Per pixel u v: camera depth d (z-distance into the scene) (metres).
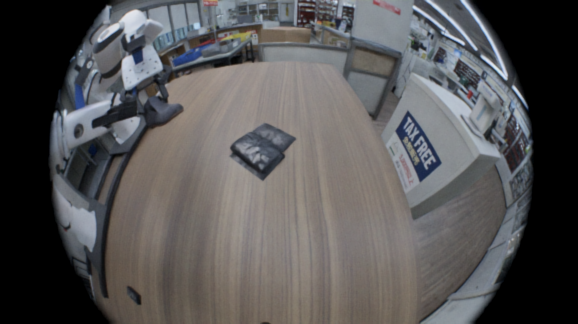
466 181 0.343
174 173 0.368
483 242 0.538
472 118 0.235
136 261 0.193
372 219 0.311
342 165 0.399
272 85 0.656
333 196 0.347
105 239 0.176
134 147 0.419
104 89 0.203
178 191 0.336
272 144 0.425
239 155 0.392
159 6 0.887
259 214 0.319
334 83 0.696
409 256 0.245
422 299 0.504
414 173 0.502
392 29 0.750
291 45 0.990
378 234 0.289
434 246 0.769
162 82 0.213
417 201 0.470
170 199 0.320
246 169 0.384
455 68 2.410
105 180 0.315
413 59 1.492
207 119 0.509
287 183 0.365
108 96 0.243
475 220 0.779
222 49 1.066
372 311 0.179
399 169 0.609
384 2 0.552
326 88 0.654
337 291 0.220
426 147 0.428
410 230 0.285
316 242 0.285
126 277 0.144
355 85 1.346
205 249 0.261
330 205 0.334
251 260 0.259
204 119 0.510
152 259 0.215
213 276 0.228
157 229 0.266
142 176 0.352
